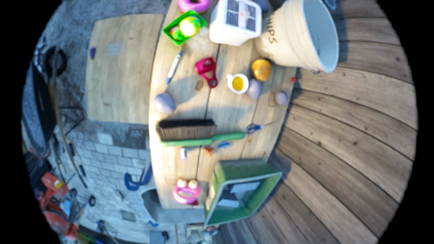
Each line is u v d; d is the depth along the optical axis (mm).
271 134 544
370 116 162
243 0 194
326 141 346
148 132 1121
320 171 345
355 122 225
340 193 224
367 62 141
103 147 966
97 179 1039
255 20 227
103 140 944
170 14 240
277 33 232
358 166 187
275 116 510
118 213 1414
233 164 484
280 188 540
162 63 300
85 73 613
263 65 338
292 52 229
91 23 399
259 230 579
